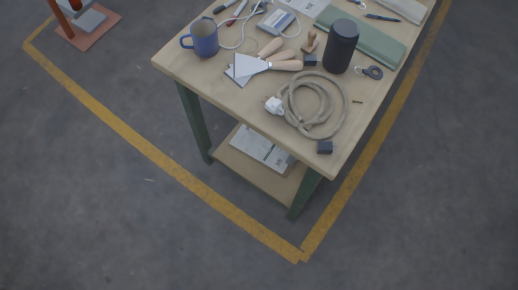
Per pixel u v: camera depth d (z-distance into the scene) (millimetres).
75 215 1699
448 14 2341
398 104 1973
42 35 2271
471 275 1528
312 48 998
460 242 1613
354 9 1096
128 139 1886
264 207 1727
